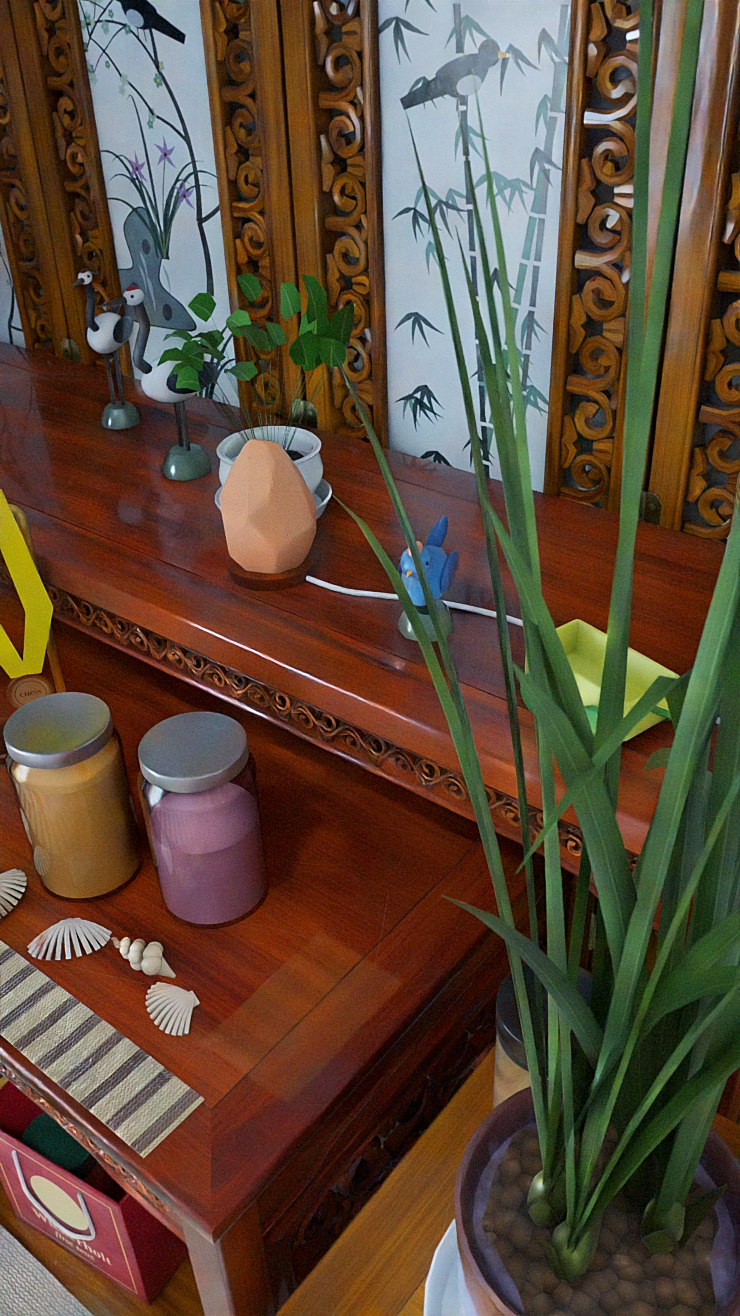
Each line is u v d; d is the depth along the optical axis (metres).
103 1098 0.839
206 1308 0.881
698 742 0.384
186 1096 0.838
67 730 0.948
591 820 0.398
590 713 0.820
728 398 1.084
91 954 0.964
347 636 0.989
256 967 0.946
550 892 0.509
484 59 1.087
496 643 0.970
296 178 1.285
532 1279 0.613
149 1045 0.882
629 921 0.458
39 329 1.760
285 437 1.206
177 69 1.340
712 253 1.019
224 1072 0.859
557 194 1.106
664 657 0.943
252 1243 0.828
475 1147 0.659
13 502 1.246
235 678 1.062
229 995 0.922
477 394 1.284
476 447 0.459
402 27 1.127
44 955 0.964
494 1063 0.886
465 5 1.074
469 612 1.015
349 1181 0.971
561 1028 0.519
